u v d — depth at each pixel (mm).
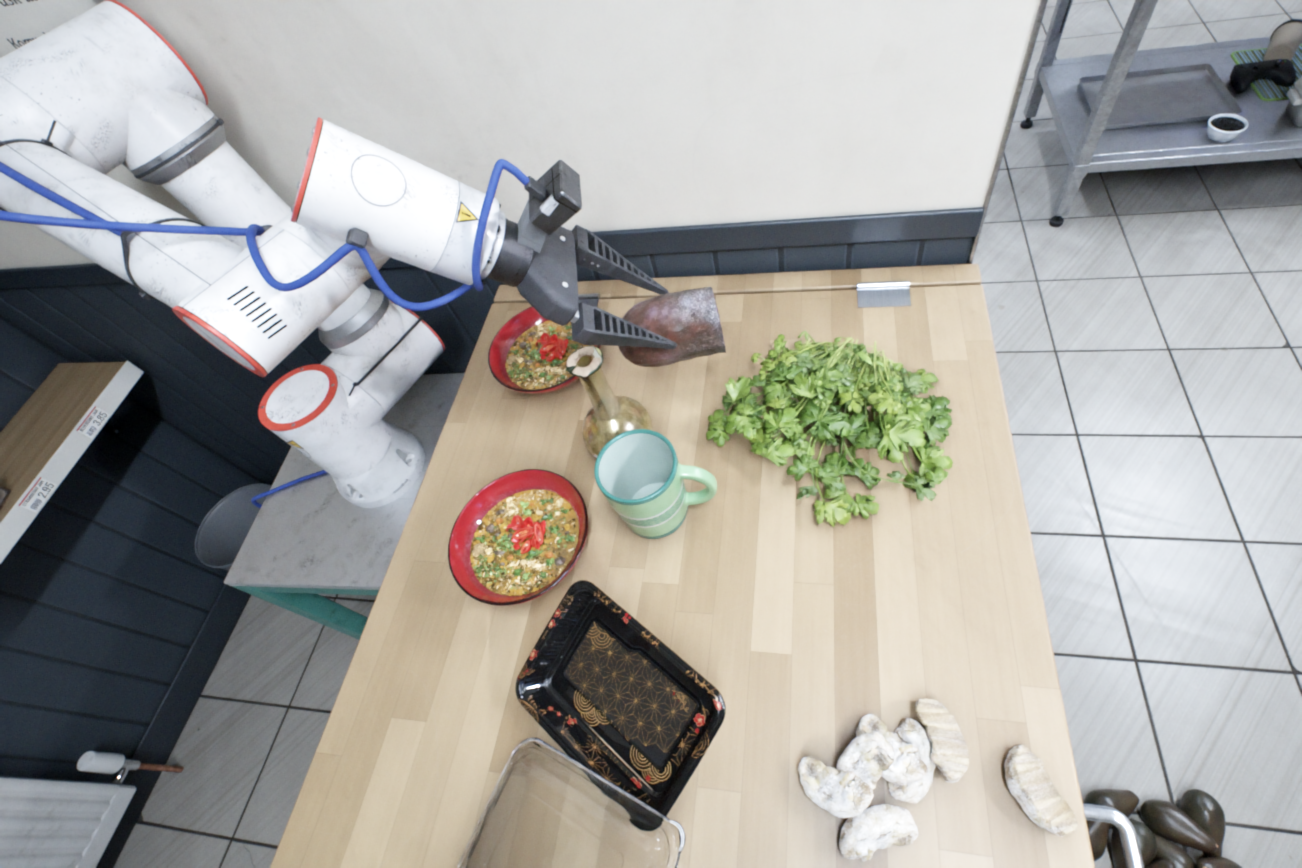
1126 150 1894
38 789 1267
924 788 518
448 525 764
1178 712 1288
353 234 452
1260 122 1859
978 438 703
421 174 470
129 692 1524
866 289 856
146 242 506
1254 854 1148
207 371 1366
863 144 730
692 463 752
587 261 617
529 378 833
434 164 828
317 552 967
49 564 1362
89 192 534
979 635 590
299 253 503
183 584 1652
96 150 639
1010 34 614
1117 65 1650
